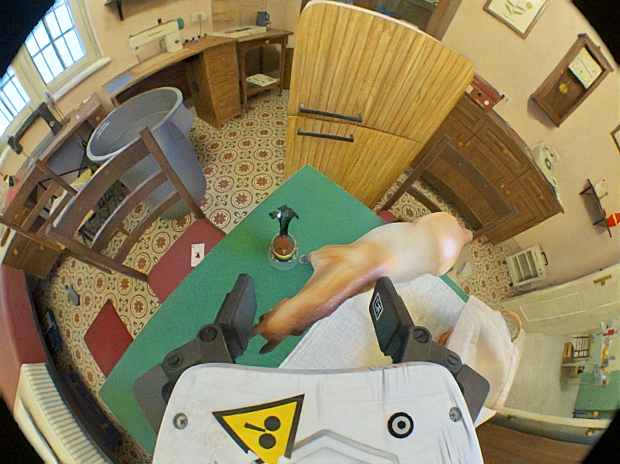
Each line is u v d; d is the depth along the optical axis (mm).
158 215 502
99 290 817
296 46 350
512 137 745
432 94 445
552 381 970
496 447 341
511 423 573
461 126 945
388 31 292
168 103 739
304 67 411
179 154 777
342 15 267
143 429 182
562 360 1112
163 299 544
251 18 1047
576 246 832
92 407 429
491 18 406
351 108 539
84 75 392
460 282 1026
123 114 624
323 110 551
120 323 787
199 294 325
